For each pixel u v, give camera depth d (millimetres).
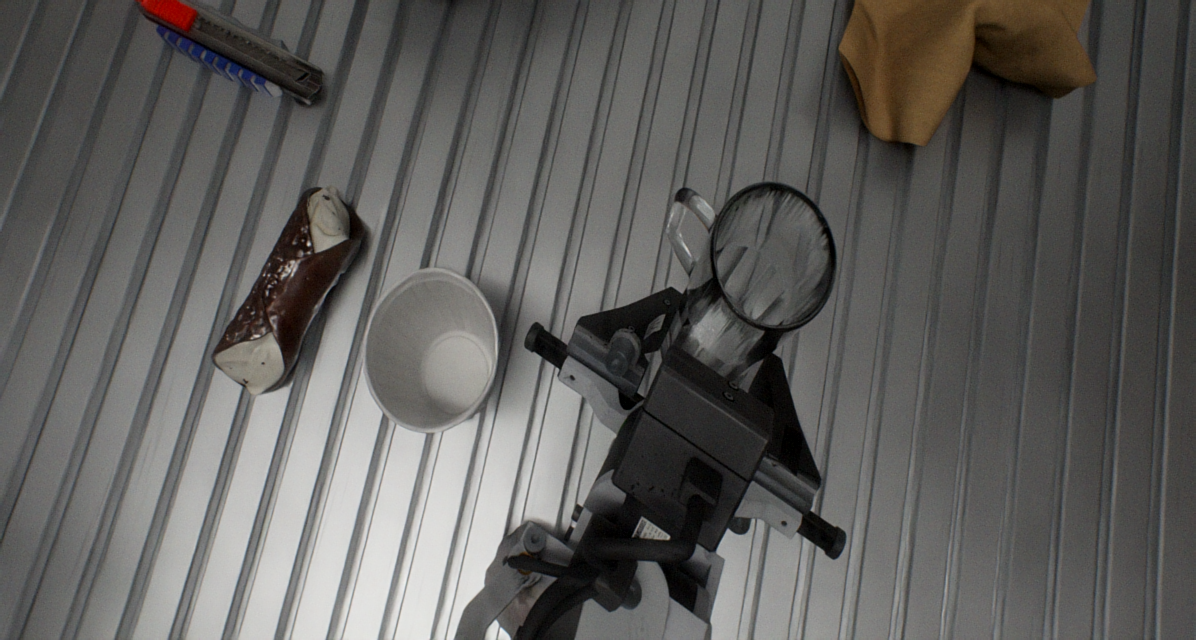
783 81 542
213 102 516
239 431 485
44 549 464
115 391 478
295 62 505
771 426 233
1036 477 480
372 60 525
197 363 482
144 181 504
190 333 486
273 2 538
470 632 228
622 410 341
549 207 507
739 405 233
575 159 514
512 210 506
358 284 494
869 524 472
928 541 471
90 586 467
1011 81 533
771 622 460
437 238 514
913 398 488
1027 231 525
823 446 493
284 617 459
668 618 234
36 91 515
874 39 528
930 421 486
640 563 238
